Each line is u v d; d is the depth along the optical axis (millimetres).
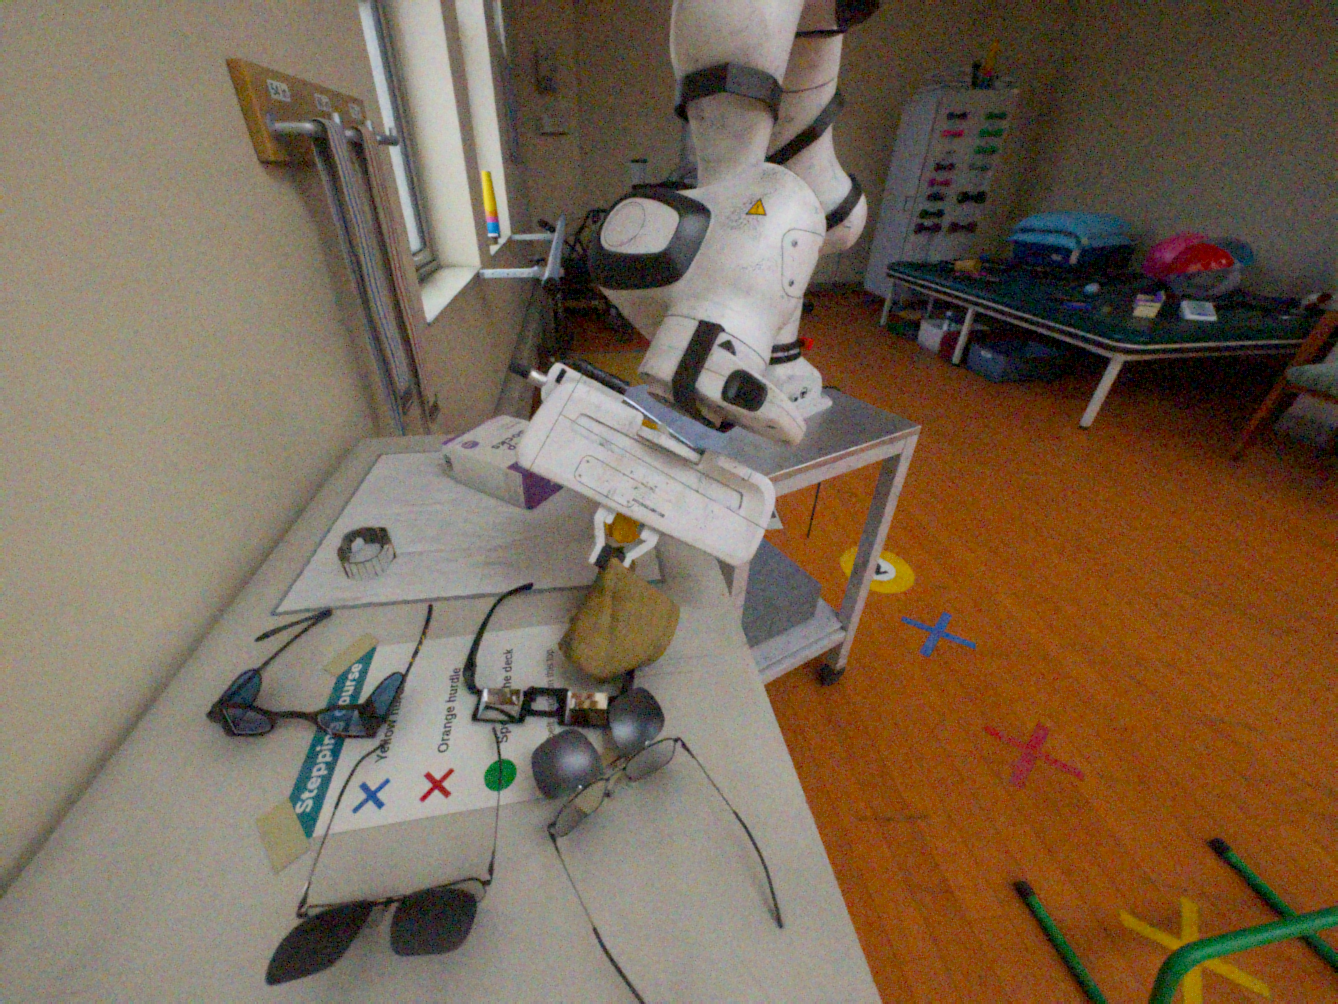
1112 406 2809
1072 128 4190
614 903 287
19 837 318
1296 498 2024
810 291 5408
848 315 4574
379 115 1002
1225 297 2846
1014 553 1743
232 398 535
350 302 825
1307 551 1745
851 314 4605
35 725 331
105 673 380
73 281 374
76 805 332
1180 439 2466
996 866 962
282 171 653
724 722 380
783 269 349
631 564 460
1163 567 1678
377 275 740
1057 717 1222
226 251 539
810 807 1052
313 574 521
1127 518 1913
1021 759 1135
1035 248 3691
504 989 257
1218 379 3159
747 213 350
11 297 332
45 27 365
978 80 3941
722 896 289
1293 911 887
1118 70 3815
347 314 811
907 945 865
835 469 855
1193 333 2278
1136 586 1603
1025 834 1008
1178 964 687
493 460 614
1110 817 1034
